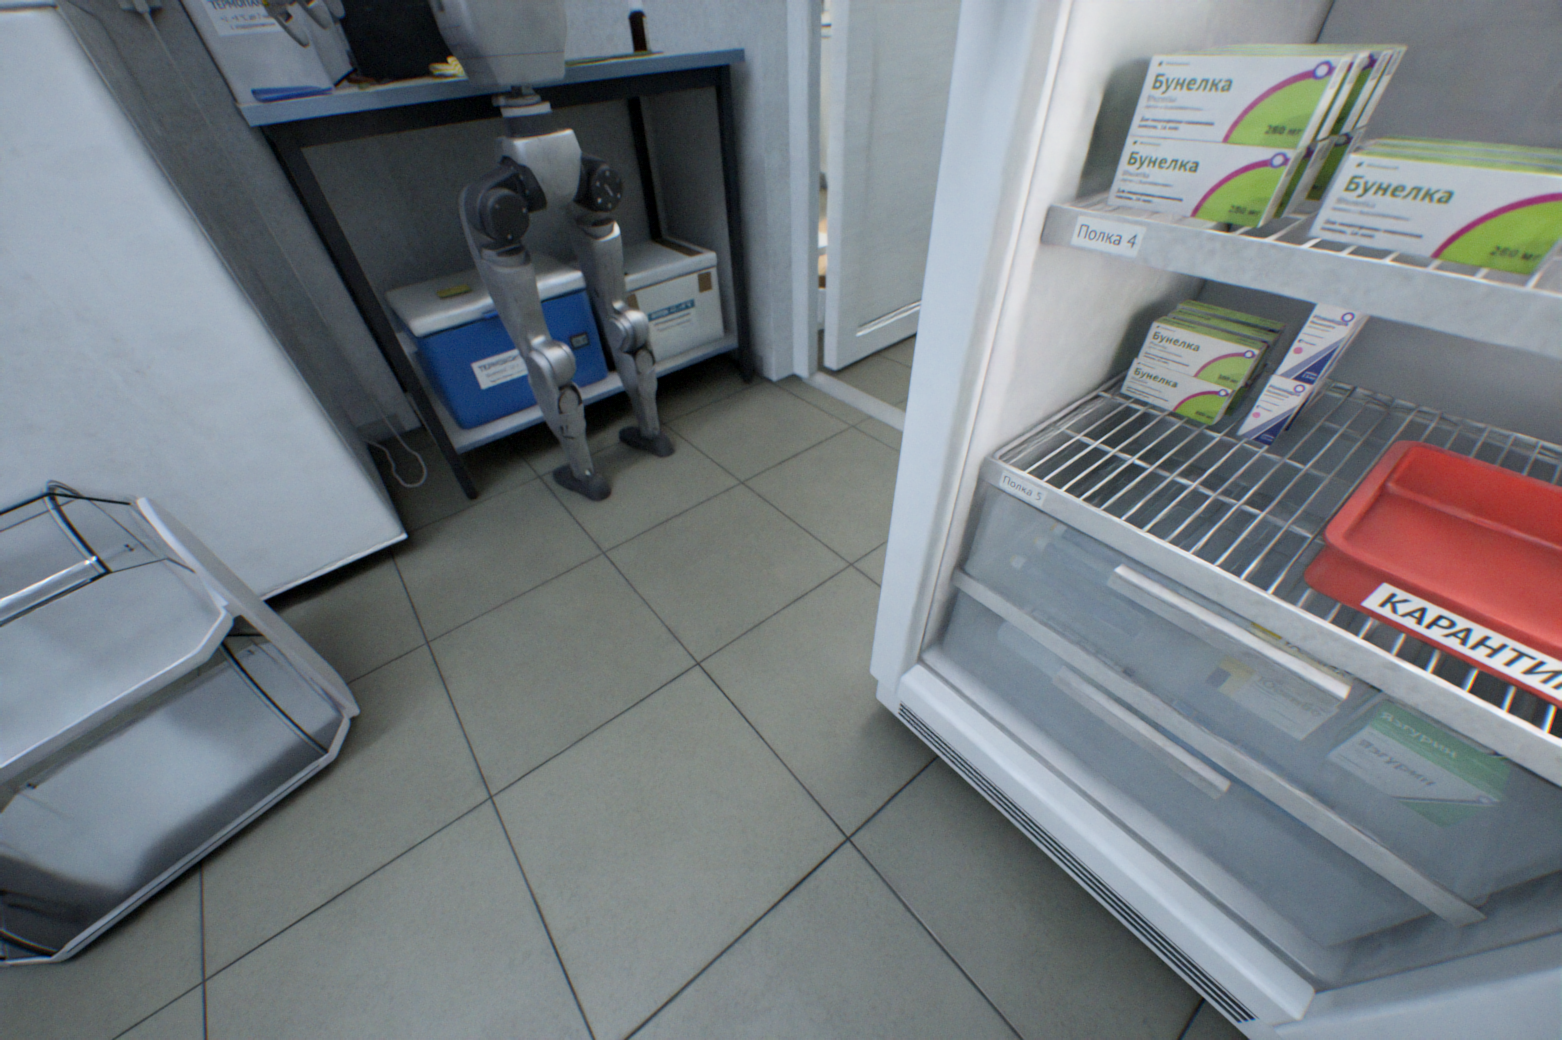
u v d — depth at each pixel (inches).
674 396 71.38
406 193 57.25
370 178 54.91
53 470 34.33
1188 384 24.08
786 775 34.79
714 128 59.37
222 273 34.64
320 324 58.63
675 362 66.16
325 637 45.40
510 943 29.10
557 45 36.36
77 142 28.41
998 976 26.85
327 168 52.62
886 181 62.33
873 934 28.45
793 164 57.15
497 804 34.54
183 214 32.30
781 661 41.00
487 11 32.60
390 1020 26.97
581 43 59.42
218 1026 27.08
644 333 52.58
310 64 41.22
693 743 36.73
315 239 54.81
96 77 27.92
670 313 64.03
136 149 29.86
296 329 57.61
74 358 32.43
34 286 30.05
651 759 36.10
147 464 37.04
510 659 42.64
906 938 28.23
